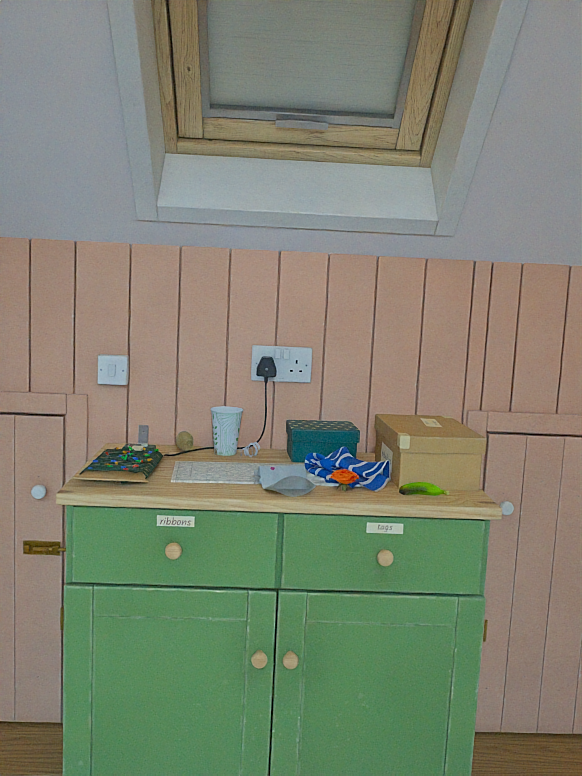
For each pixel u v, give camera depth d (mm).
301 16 1604
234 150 1839
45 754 1868
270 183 1805
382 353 1907
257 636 1507
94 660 1507
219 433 1807
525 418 1928
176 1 1560
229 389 1904
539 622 2003
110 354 1881
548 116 1546
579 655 2020
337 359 1904
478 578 1509
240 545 1481
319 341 1896
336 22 1614
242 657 1518
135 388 1895
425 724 1553
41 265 1846
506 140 1594
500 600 1990
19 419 1879
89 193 1721
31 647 1958
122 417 1903
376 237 1824
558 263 1891
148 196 1715
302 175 1829
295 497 1487
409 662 1533
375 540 1490
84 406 1880
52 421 1883
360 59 1684
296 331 1890
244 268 1866
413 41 1629
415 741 1557
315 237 1826
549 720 2041
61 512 1914
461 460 1589
